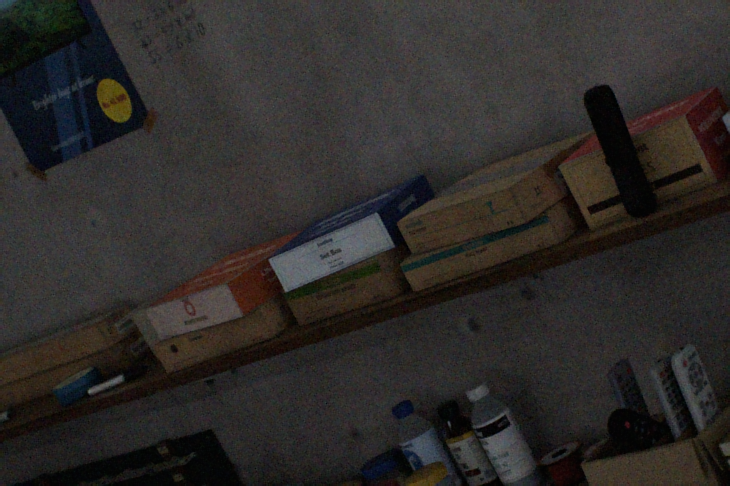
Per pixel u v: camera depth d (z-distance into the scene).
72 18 3.313
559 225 2.630
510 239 2.673
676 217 2.459
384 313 2.838
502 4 2.771
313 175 3.134
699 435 2.619
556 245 2.630
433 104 2.924
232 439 3.534
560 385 3.010
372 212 2.850
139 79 3.280
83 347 3.513
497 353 3.060
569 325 2.948
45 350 3.588
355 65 2.983
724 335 2.783
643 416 2.678
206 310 3.083
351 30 2.958
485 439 3.020
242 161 3.216
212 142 3.239
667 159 2.516
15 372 3.678
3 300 3.770
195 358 3.159
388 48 2.930
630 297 2.856
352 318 2.881
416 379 3.190
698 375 2.638
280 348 3.002
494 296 3.013
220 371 3.109
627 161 2.501
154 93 3.273
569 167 2.589
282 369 3.373
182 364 3.182
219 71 3.160
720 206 2.413
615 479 2.717
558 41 2.740
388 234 2.847
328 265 2.909
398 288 2.856
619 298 2.869
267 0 3.033
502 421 3.011
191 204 3.334
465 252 2.728
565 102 2.778
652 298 2.833
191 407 3.565
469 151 2.921
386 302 2.855
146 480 3.730
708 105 2.535
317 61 3.025
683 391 2.632
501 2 2.770
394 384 3.225
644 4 2.630
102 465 3.794
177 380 3.183
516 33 2.778
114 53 3.287
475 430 3.028
